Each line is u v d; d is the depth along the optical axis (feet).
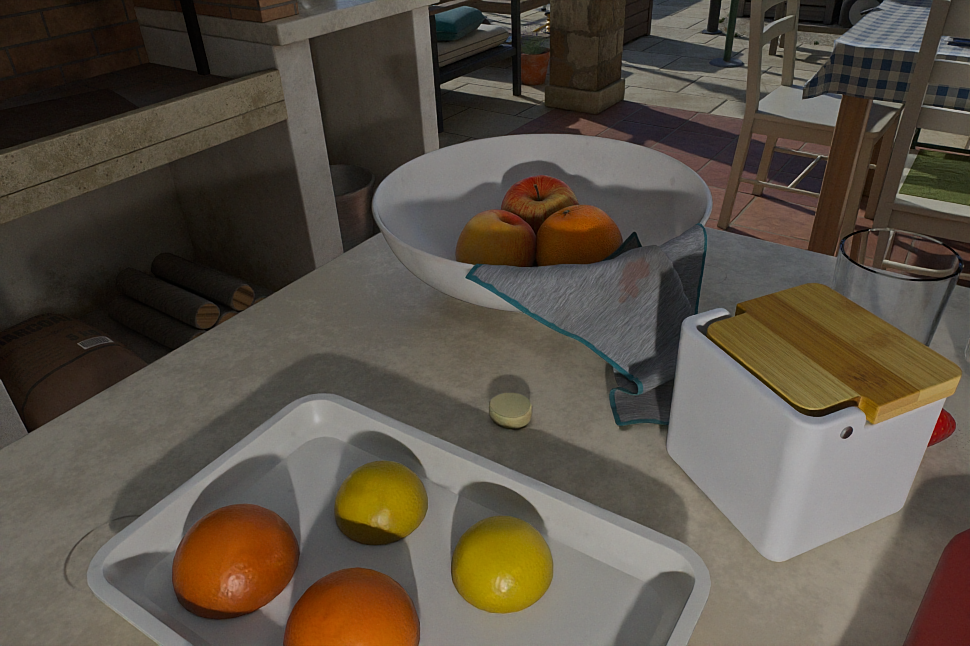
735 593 1.309
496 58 13.363
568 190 2.184
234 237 7.564
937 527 1.416
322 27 6.105
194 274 6.998
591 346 1.798
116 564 1.343
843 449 1.212
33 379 5.677
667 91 14.219
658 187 2.270
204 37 6.313
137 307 6.929
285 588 1.336
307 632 1.155
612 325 1.771
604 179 2.409
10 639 1.283
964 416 1.678
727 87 14.285
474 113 13.465
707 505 1.483
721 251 2.380
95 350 5.969
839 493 1.284
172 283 7.244
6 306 6.722
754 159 11.099
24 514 1.528
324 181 6.765
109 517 1.512
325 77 8.166
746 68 15.378
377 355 1.961
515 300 1.666
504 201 2.207
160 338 6.672
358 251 2.470
